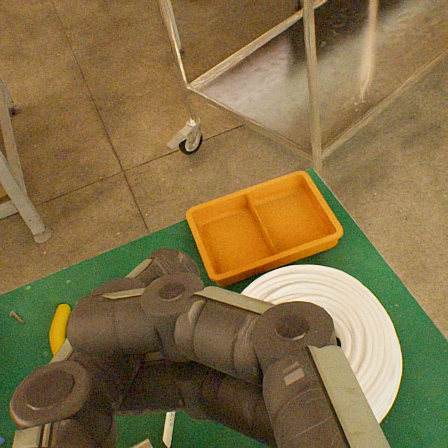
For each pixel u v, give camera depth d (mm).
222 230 703
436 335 572
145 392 152
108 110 2212
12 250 1806
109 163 2005
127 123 2138
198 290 140
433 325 579
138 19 2644
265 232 664
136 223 1796
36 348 638
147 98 2222
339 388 106
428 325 580
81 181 1967
